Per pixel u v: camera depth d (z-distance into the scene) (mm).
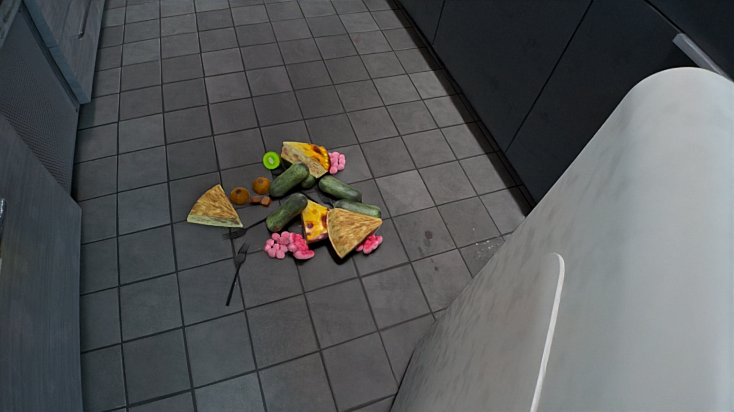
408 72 1566
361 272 1071
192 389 864
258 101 1384
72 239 865
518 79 1091
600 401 157
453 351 478
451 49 1384
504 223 1215
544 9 930
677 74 242
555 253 285
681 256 165
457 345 471
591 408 161
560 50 919
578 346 198
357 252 1103
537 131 1070
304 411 868
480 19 1183
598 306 197
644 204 199
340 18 1728
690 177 188
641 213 197
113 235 1044
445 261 1118
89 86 1167
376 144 1334
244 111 1351
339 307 1011
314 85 1461
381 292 1047
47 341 660
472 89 1321
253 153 1254
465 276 1100
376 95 1470
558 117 982
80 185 1116
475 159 1348
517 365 259
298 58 1538
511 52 1090
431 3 1433
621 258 194
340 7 1777
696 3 586
